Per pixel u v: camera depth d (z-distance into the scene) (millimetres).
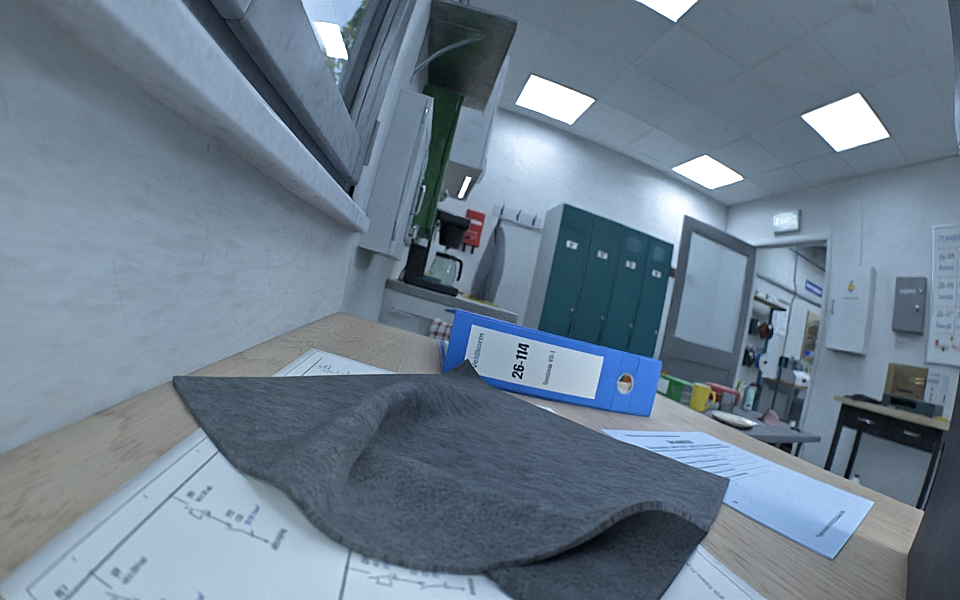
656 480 269
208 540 96
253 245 320
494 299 3670
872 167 1879
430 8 928
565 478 248
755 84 1949
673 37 1931
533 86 3097
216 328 271
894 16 754
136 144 135
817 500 229
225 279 275
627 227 3328
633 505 146
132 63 98
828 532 166
